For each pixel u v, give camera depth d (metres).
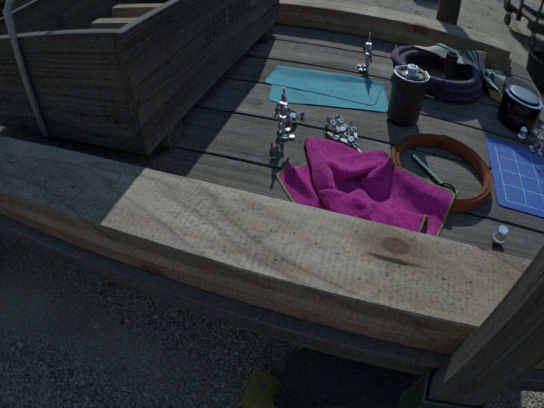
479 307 0.419
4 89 0.681
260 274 0.458
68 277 1.258
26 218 0.592
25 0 1.992
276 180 0.696
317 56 1.084
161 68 0.643
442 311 0.418
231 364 1.065
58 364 1.024
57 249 0.578
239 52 0.964
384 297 0.434
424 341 0.451
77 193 0.554
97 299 1.202
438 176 0.711
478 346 0.329
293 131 0.805
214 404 0.978
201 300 0.522
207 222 0.515
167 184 0.567
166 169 0.717
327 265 0.467
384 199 0.661
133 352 1.078
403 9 3.548
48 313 1.149
